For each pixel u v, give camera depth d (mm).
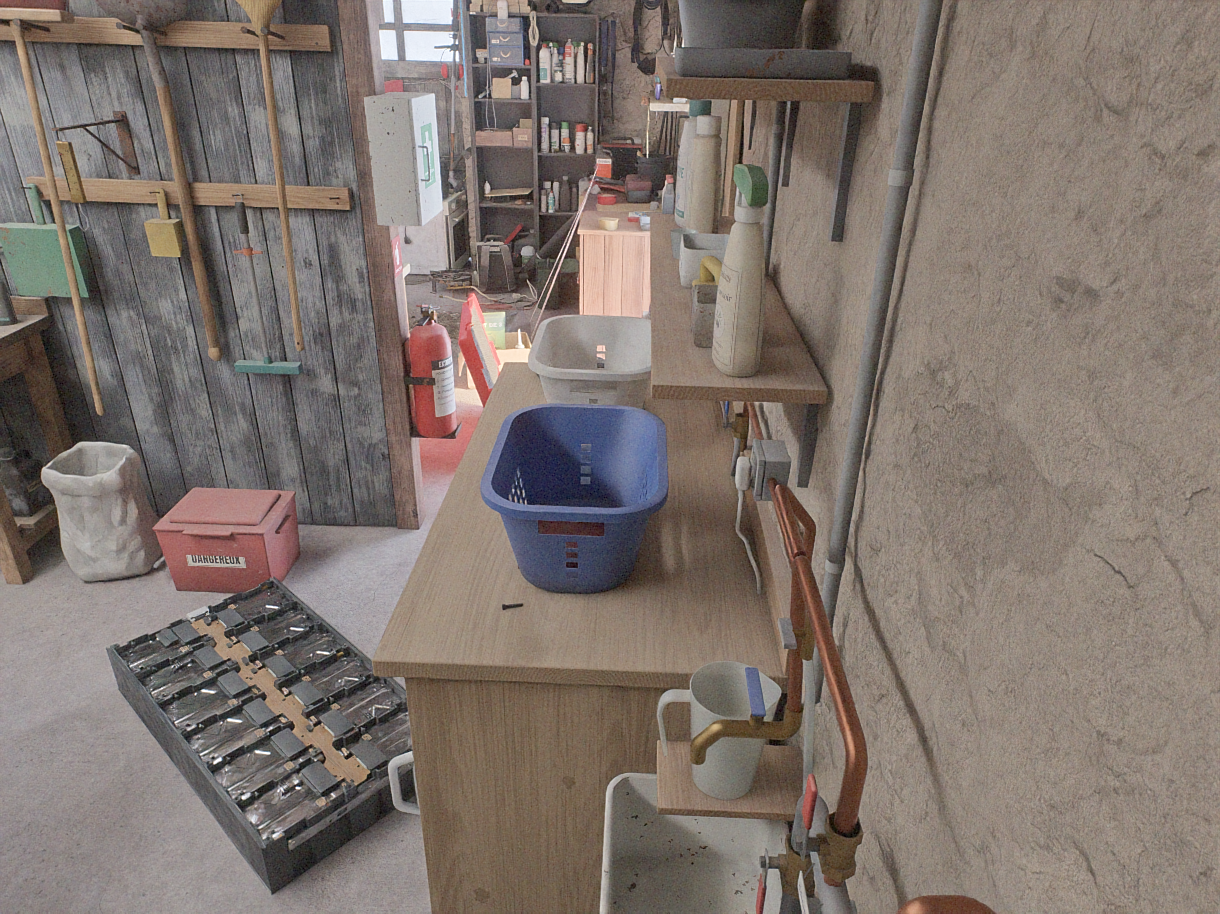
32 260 2808
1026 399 570
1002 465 618
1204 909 385
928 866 739
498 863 1538
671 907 1299
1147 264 445
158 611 2842
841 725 704
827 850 719
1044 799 530
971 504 670
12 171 2771
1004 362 610
